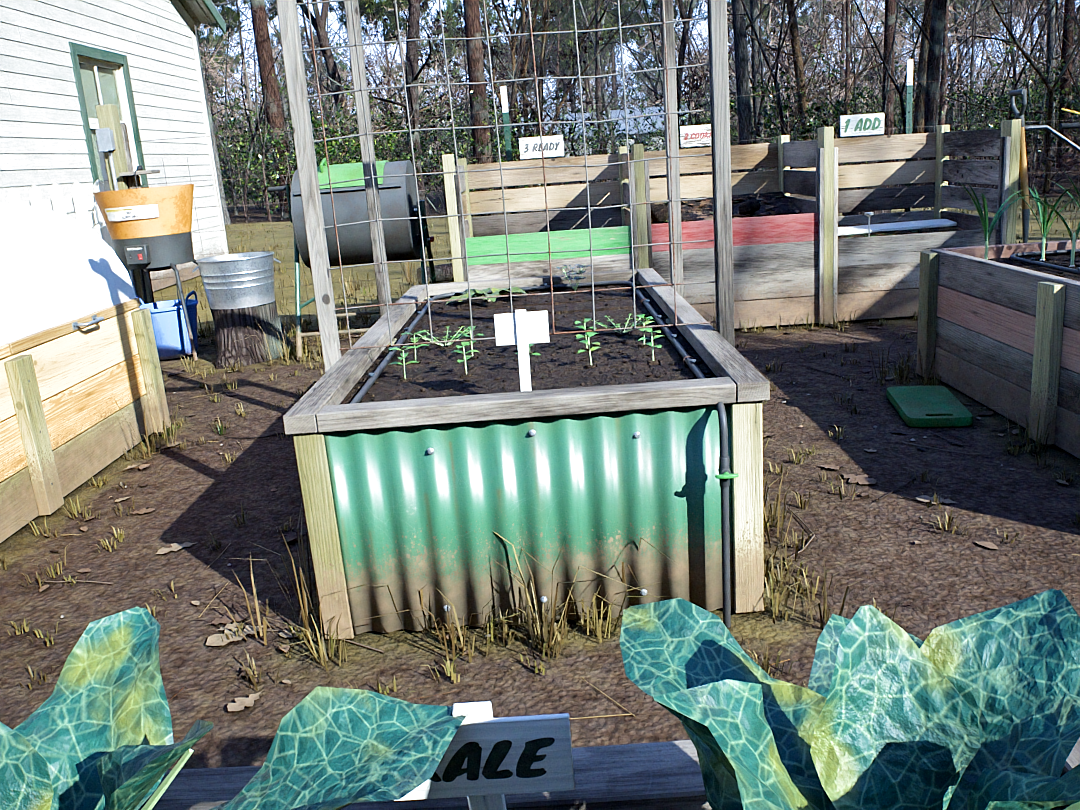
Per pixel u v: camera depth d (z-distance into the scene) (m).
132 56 8.485
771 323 4.742
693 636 0.501
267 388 4.263
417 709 0.517
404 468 1.808
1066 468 2.542
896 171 5.387
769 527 2.310
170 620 2.048
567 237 4.624
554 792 0.656
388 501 1.833
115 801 0.350
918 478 2.554
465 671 1.757
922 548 2.124
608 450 1.798
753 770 0.378
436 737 0.489
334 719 0.505
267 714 1.661
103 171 5.410
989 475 2.535
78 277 3.178
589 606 1.896
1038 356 2.699
